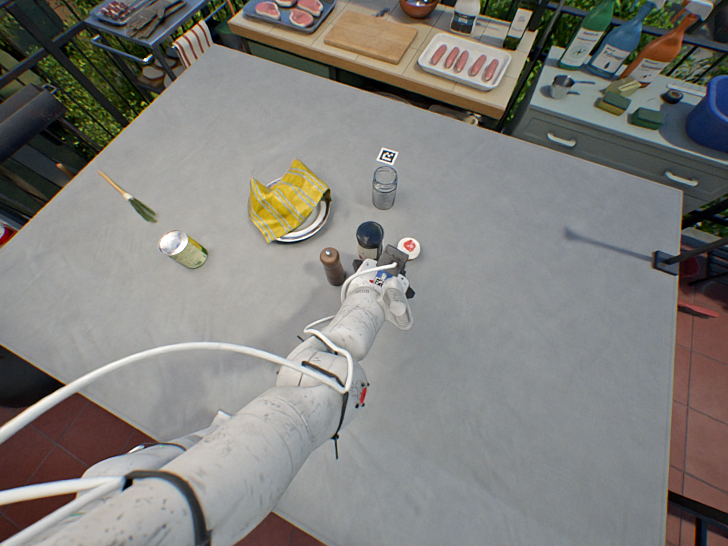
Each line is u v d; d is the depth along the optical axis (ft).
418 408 2.212
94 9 4.629
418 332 2.431
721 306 5.514
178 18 4.647
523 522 1.946
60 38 4.737
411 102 5.138
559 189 2.977
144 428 2.173
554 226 2.811
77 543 0.363
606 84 3.808
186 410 2.217
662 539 1.907
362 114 3.401
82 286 2.607
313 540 4.228
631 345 2.380
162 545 0.420
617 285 2.578
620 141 3.627
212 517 0.483
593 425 2.161
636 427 2.155
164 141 3.260
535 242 2.746
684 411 4.837
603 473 2.047
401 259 1.466
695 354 5.184
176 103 3.491
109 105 5.646
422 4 3.951
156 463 1.253
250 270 2.656
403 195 2.961
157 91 5.515
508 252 2.708
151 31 4.471
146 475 0.500
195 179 3.055
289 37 4.021
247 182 3.036
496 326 2.446
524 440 2.127
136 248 2.749
